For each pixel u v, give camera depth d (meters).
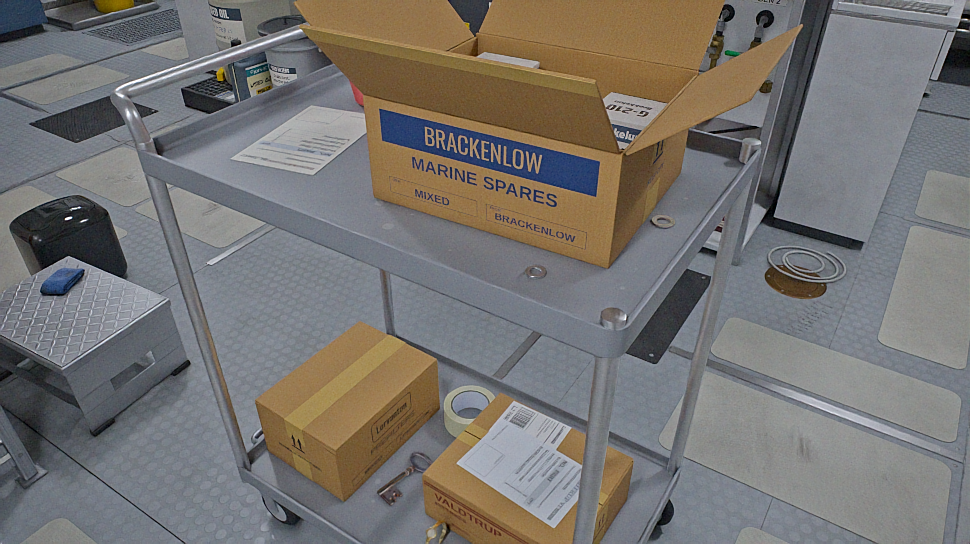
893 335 1.980
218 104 3.205
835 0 2.002
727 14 1.962
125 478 1.584
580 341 0.697
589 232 0.775
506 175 0.793
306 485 1.385
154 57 3.940
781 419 1.723
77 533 1.468
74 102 3.401
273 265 2.270
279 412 1.341
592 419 0.748
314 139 1.067
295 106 1.177
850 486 1.561
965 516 1.497
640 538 1.287
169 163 0.962
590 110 0.635
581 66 0.967
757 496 1.542
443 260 0.804
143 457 1.633
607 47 0.947
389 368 1.439
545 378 1.844
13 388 1.817
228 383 1.831
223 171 0.985
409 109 0.816
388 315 1.671
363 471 1.371
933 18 1.897
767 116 1.976
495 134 0.772
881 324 2.019
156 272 2.239
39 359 1.585
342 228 0.820
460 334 1.989
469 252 0.817
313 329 2.008
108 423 1.703
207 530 1.475
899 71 2.002
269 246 2.361
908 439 1.671
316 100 1.198
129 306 1.732
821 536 1.461
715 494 1.546
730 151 1.025
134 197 2.633
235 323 2.031
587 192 0.750
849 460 1.620
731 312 2.068
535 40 0.989
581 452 1.299
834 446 1.654
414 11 0.961
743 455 1.632
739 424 1.710
